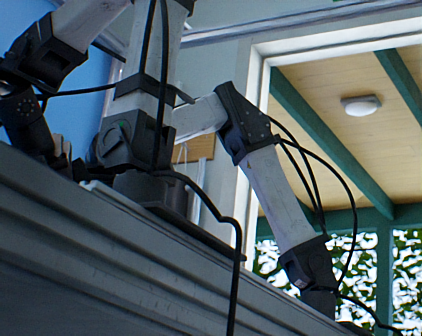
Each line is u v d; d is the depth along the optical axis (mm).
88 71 2394
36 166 671
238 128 1431
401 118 4560
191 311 879
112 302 781
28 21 2182
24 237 662
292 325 1085
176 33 1062
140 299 796
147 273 813
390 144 4875
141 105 985
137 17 1067
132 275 808
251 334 1021
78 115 2325
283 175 1455
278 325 1069
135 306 793
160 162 993
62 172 1200
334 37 2841
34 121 1189
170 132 1013
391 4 2225
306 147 4958
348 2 2276
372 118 4573
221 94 1443
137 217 813
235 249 864
